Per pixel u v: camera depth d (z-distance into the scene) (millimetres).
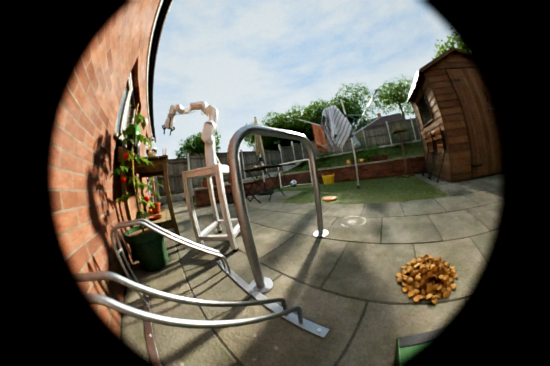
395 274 335
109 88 284
